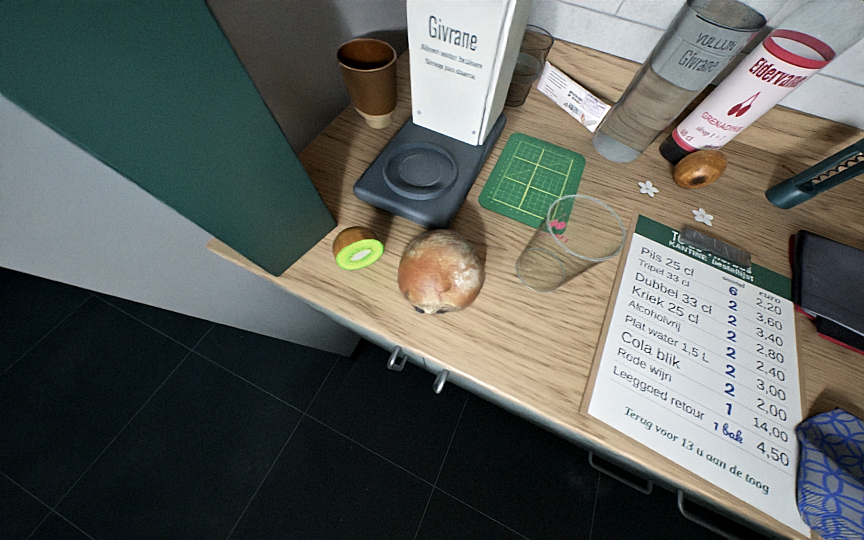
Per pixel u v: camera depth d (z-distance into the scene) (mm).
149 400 982
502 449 987
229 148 172
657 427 241
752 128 413
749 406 254
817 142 395
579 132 420
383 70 310
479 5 222
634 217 347
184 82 137
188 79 138
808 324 299
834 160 320
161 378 1016
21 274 1153
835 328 285
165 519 846
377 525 872
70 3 100
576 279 305
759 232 354
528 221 334
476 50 251
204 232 310
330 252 300
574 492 944
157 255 275
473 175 328
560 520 908
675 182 377
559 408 245
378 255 288
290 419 985
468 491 926
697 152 346
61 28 101
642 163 398
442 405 1037
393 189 305
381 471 935
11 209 182
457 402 1045
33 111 107
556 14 404
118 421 949
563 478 960
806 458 228
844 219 374
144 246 261
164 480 887
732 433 242
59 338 1053
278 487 898
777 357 277
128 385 999
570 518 912
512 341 269
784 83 279
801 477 226
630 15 373
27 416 938
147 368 1027
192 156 159
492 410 1041
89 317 1095
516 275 303
